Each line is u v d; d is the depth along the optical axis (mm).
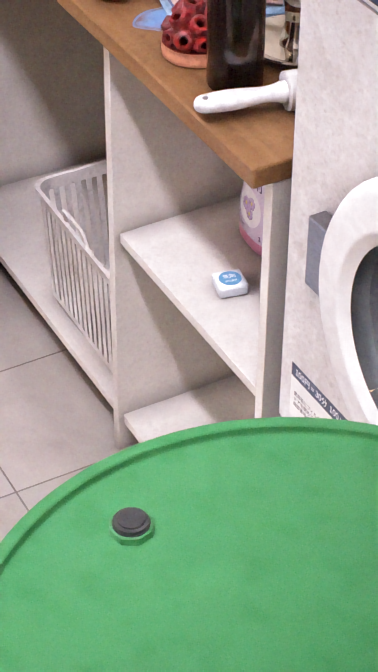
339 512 1488
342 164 1859
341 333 1905
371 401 1901
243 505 1500
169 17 2194
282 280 2117
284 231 2068
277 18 2240
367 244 1794
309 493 1509
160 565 1446
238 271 2439
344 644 1368
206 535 1473
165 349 2754
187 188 2570
